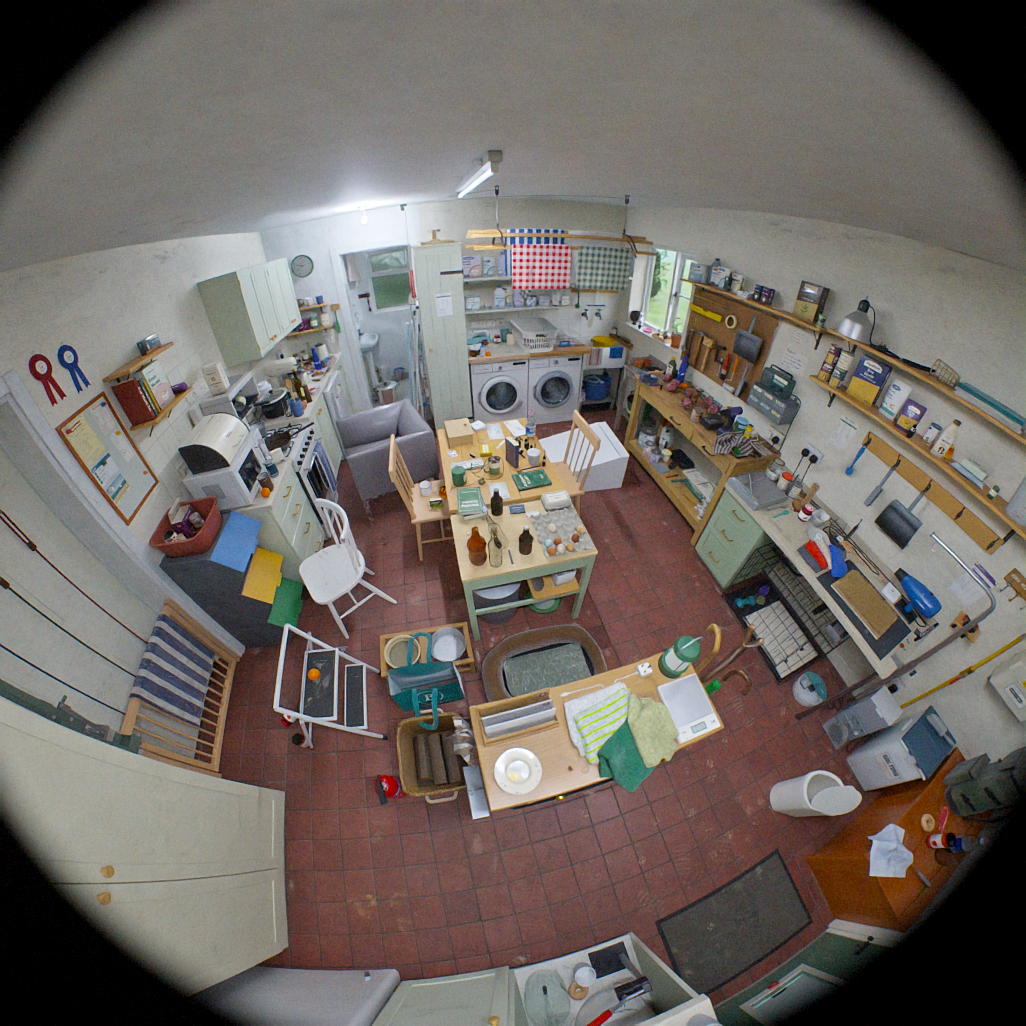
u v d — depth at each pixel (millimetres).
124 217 685
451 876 1083
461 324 3097
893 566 1338
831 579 1411
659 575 2433
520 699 956
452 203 2803
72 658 834
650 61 335
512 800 805
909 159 331
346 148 793
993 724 661
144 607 1360
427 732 1614
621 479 3136
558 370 3655
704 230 2258
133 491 1243
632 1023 401
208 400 1782
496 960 782
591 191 2152
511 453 2195
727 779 1339
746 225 1862
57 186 296
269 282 2382
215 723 1443
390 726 1663
